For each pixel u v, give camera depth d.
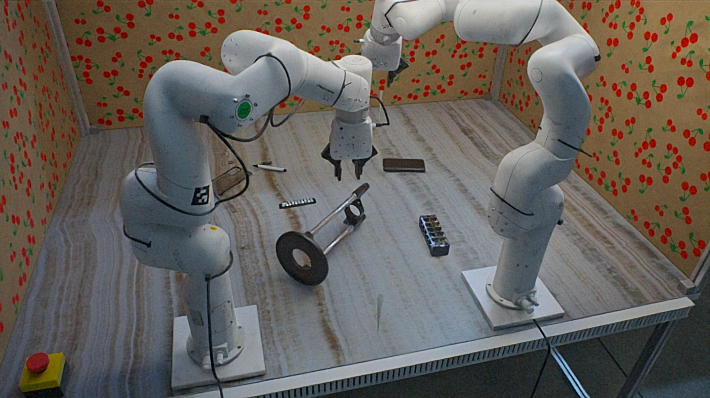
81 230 1.427
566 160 0.997
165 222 0.879
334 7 1.853
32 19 1.483
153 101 0.792
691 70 1.267
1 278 1.114
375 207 1.563
